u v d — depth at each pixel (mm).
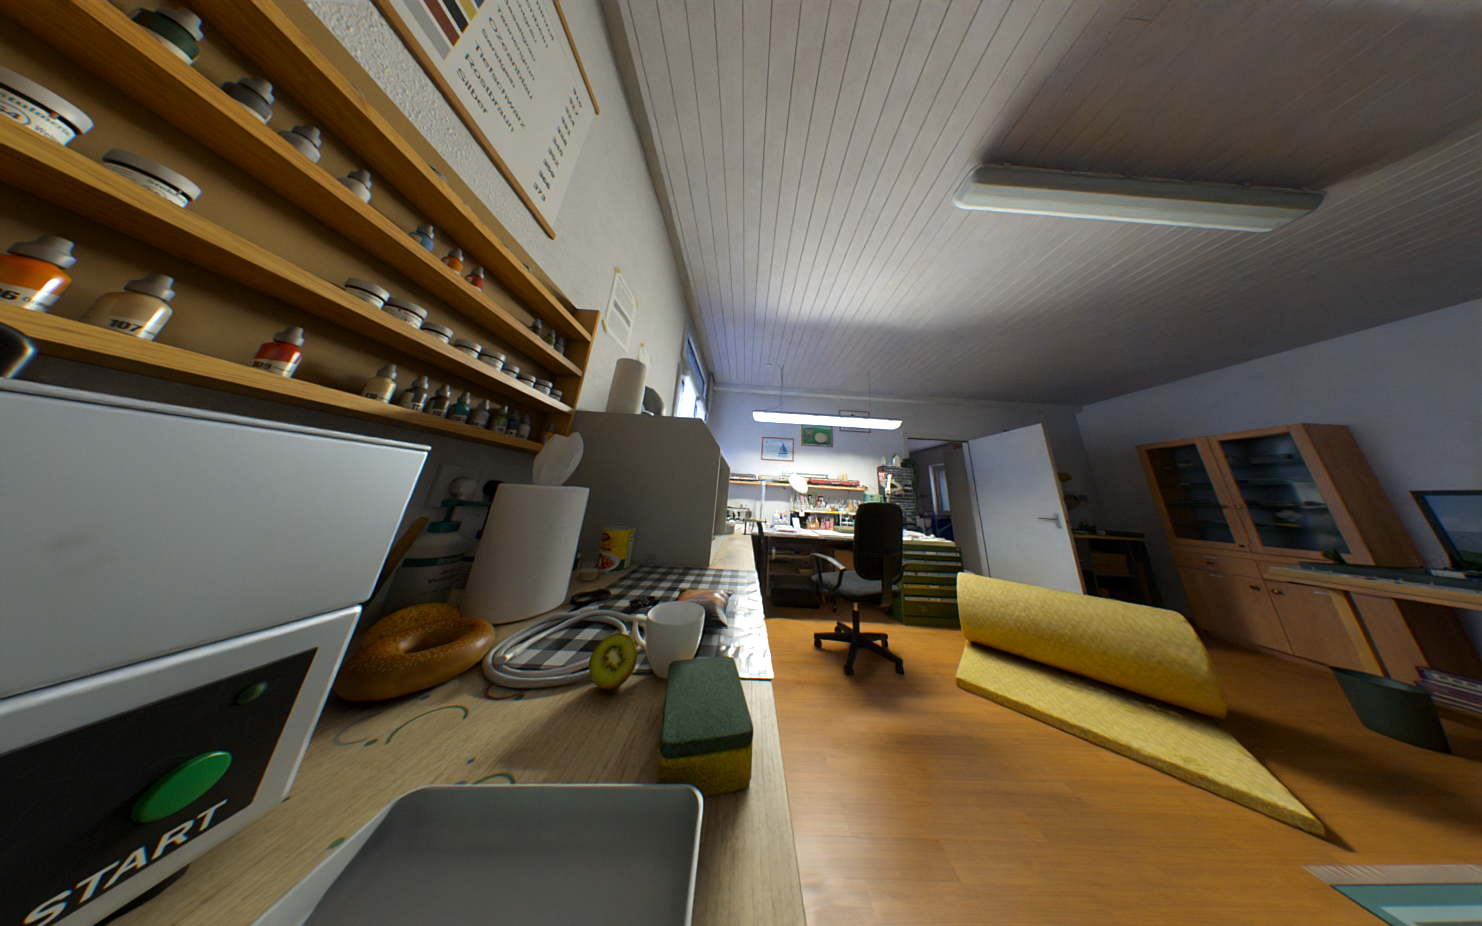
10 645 89
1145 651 1401
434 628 292
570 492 445
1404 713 1315
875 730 1210
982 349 2523
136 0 242
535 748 196
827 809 889
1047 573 2593
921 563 2433
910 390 3499
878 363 2876
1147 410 3093
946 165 1186
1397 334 1912
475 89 526
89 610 99
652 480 776
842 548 2836
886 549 1759
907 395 3654
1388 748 1270
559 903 122
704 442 813
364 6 381
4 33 202
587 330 839
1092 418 3586
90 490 98
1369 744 1288
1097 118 1021
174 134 262
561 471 459
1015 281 1761
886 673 1626
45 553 93
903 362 2828
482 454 593
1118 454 3311
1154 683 1371
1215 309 1900
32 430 90
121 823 105
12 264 192
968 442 3602
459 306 506
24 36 207
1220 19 807
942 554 2462
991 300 1932
